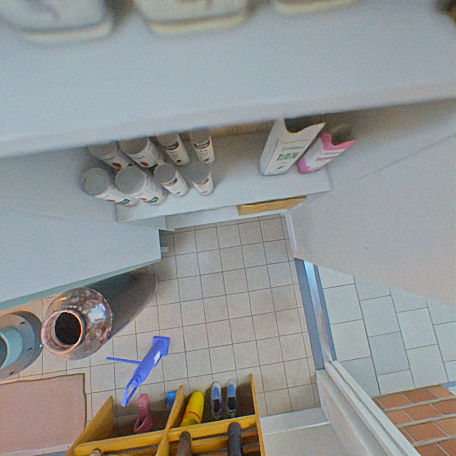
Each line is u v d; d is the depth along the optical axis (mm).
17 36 120
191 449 591
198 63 117
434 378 804
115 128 116
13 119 110
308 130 267
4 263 227
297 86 114
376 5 125
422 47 119
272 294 857
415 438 621
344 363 813
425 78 116
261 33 120
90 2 102
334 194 479
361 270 418
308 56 118
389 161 283
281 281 866
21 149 121
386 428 512
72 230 336
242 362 812
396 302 854
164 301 851
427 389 788
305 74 116
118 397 789
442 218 242
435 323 840
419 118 231
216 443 594
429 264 267
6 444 752
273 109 121
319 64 117
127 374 803
